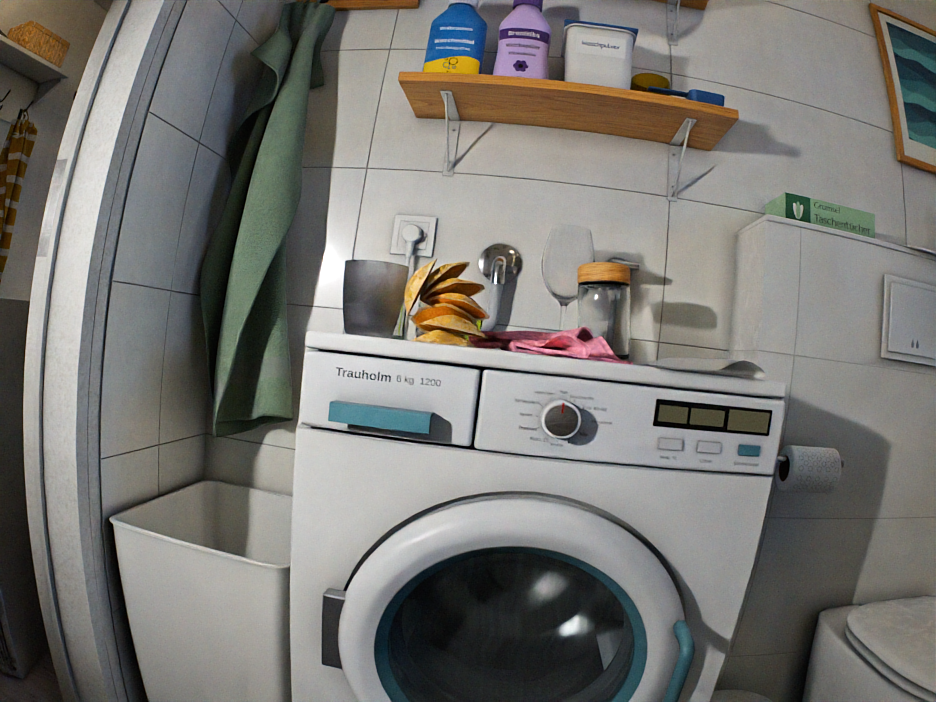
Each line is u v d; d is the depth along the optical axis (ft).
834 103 3.655
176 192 3.271
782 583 3.204
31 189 6.522
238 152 3.845
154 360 3.321
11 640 2.768
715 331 3.775
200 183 3.534
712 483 2.347
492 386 2.403
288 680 2.820
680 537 2.360
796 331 3.188
